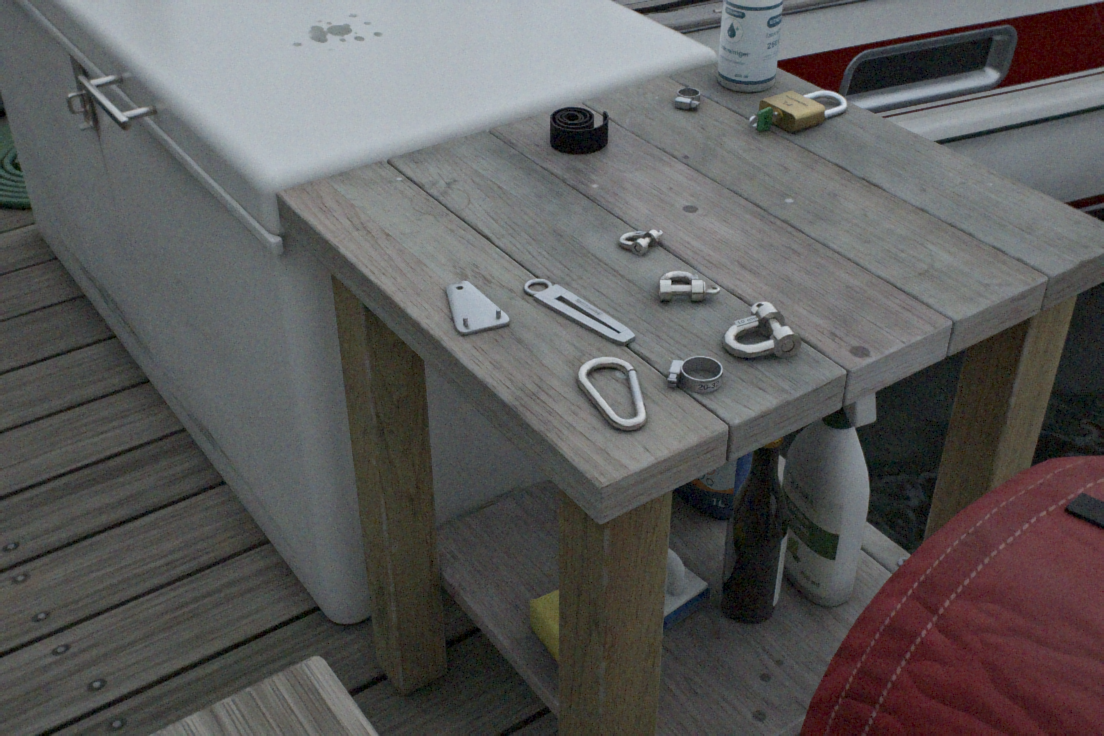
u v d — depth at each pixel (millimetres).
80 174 1835
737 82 1299
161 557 1626
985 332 1005
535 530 1429
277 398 1398
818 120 1237
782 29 3185
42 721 1419
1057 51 3593
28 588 1582
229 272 1388
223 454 1690
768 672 1265
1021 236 1072
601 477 826
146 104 1380
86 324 2049
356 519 1445
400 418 1234
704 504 1441
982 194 1131
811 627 1312
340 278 1077
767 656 1281
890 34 3331
